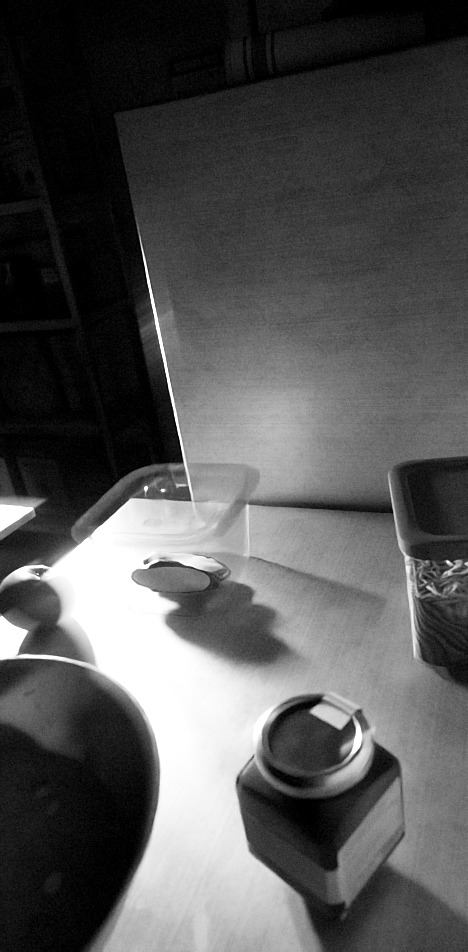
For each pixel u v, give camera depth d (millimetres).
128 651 605
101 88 2075
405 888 377
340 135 623
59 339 2348
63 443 2472
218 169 679
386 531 729
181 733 506
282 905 379
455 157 596
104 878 357
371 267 665
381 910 368
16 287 2187
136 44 1977
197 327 767
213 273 730
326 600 630
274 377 759
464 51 559
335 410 749
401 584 637
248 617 623
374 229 648
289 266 695
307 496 816
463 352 669
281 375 754
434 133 594
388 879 383
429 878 380
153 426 2533
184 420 833
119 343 2473
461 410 696
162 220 725
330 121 621
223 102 648
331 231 664
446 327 664
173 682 558
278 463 810
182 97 661
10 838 388
